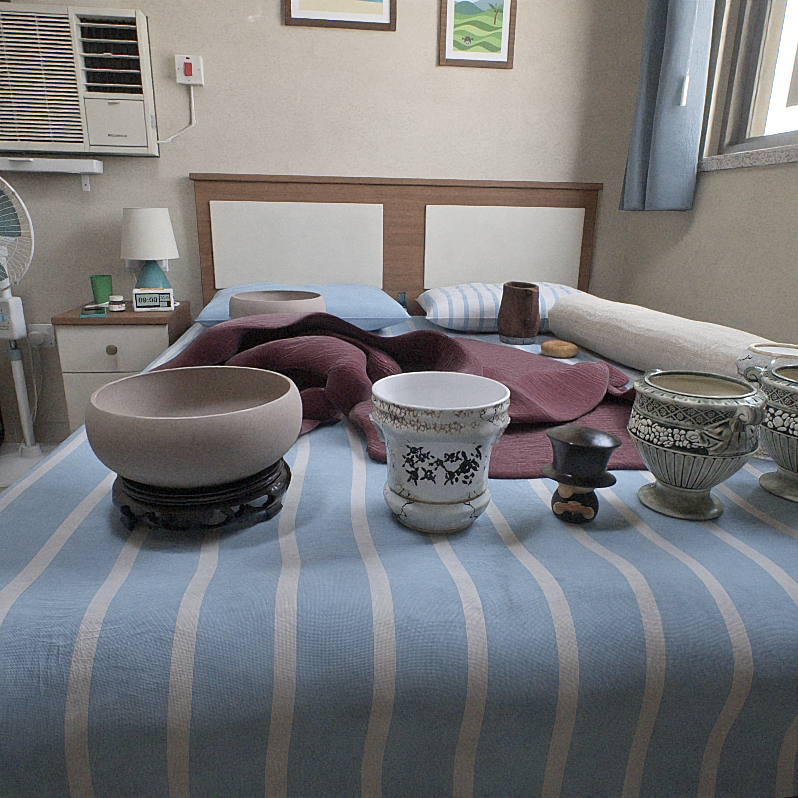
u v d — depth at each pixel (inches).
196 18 81.33
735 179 71.51
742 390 32.26
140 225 80.31
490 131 90.09
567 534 29.73
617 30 88.33
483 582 25.16
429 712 22.21
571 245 94.50
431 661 22.27
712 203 75.79
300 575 24.67
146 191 86.57
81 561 26.71
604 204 95.30
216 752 21.36
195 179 85.04
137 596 23.43
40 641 21.48
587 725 23.00
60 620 22.16
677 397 29.45
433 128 88.98
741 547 28.71
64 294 89.10
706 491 31.86
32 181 84.40
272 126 86.22
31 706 20.70
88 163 81.40
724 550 28.39
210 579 24.70
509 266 94.22
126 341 77.52
